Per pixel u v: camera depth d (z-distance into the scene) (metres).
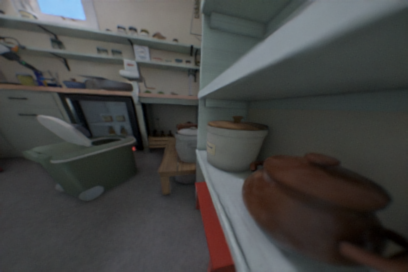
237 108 0.500
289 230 0.132
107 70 1.330
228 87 0.192
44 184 0.768
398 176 0.165
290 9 0.294
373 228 0.120
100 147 0.637
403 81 0.119
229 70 0.160
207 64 0.403
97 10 1.116
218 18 0.340
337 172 0.151
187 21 1.282
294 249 0.132
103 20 1.153
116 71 1.351
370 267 0.096
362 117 0.196
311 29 0.061
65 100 0.997
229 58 0.408
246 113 0.520
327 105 0.226
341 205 0.113
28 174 0.866
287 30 0.074
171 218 0.570
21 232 0.484
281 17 0.320
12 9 1.016
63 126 0.517
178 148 0.700
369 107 0.176
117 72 1.357
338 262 0.116
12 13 1.025
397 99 0.153
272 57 0.086
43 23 0.973
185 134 0.654
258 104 0.424
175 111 1.693
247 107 0.488
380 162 0.180
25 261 0.397
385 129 0.174
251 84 0.162
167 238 0.483
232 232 0.187
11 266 0.384
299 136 0.301
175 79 1.510
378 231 0.121
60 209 0.594
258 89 0.200
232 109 0.497
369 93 0.176
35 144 1.049
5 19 0.940
